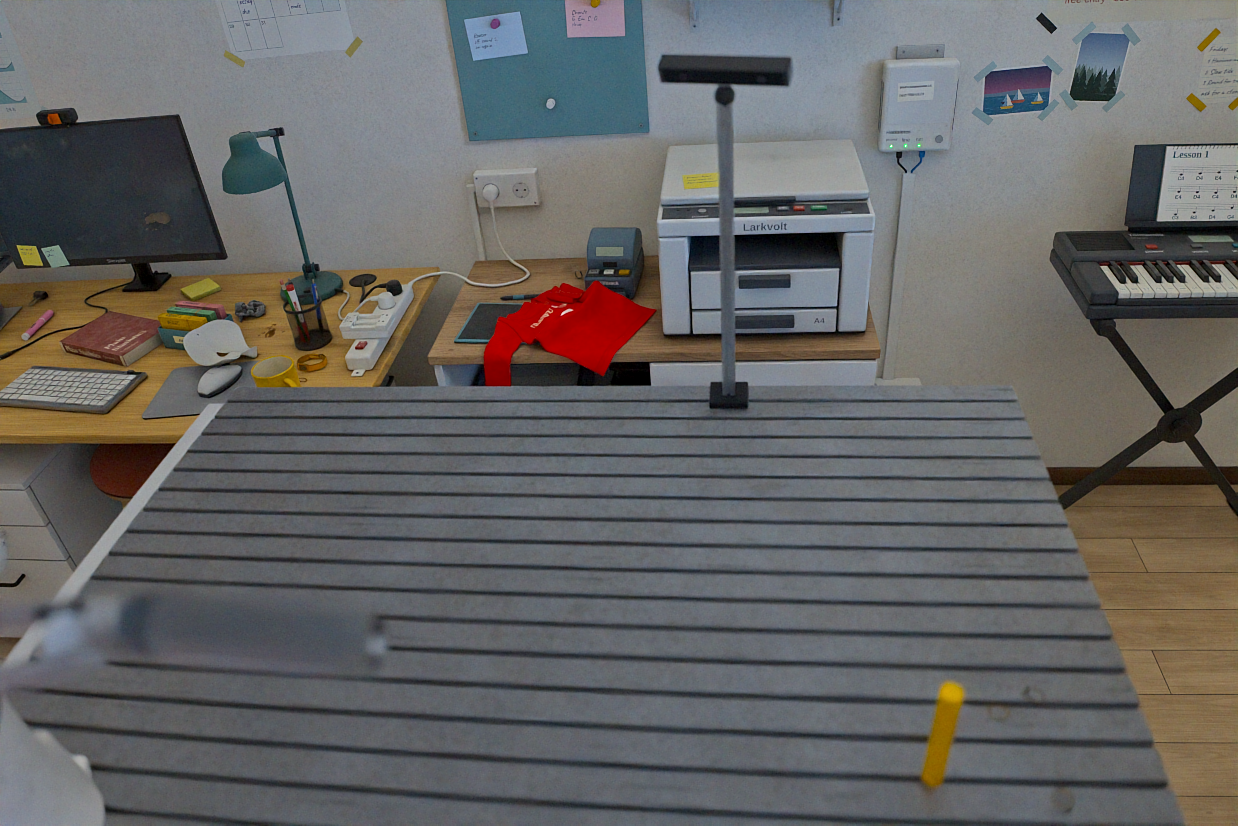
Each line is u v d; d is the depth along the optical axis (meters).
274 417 1.509
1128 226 1.913
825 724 0.948
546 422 1.430
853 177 1.782
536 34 1.953
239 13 1.991
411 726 0.986
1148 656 2.038
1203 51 1.845
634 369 2.239
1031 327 2.264
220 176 2.231
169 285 2.316
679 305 1.838
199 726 1.005
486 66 2.004
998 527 1.163
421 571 1.181
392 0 1.949
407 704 1.011
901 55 1.910
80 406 1.844
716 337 1.890
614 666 1.033
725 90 1.156
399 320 2.043
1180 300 1.750
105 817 0.917
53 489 2.038
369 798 0.918
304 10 1.975
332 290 2.179
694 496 1.263
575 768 0.929
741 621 1.072
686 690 0.999
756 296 1.808
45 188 1.939
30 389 1.914
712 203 1.771
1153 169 1.883
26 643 1.129
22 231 2.008
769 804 0.880
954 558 1.126
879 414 1.379
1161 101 1.914
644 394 1.471
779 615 1.074
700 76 1.153
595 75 1.994
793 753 0.924
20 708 1.041
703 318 1.848
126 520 1.316
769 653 1.030
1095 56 1.874
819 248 1.808
